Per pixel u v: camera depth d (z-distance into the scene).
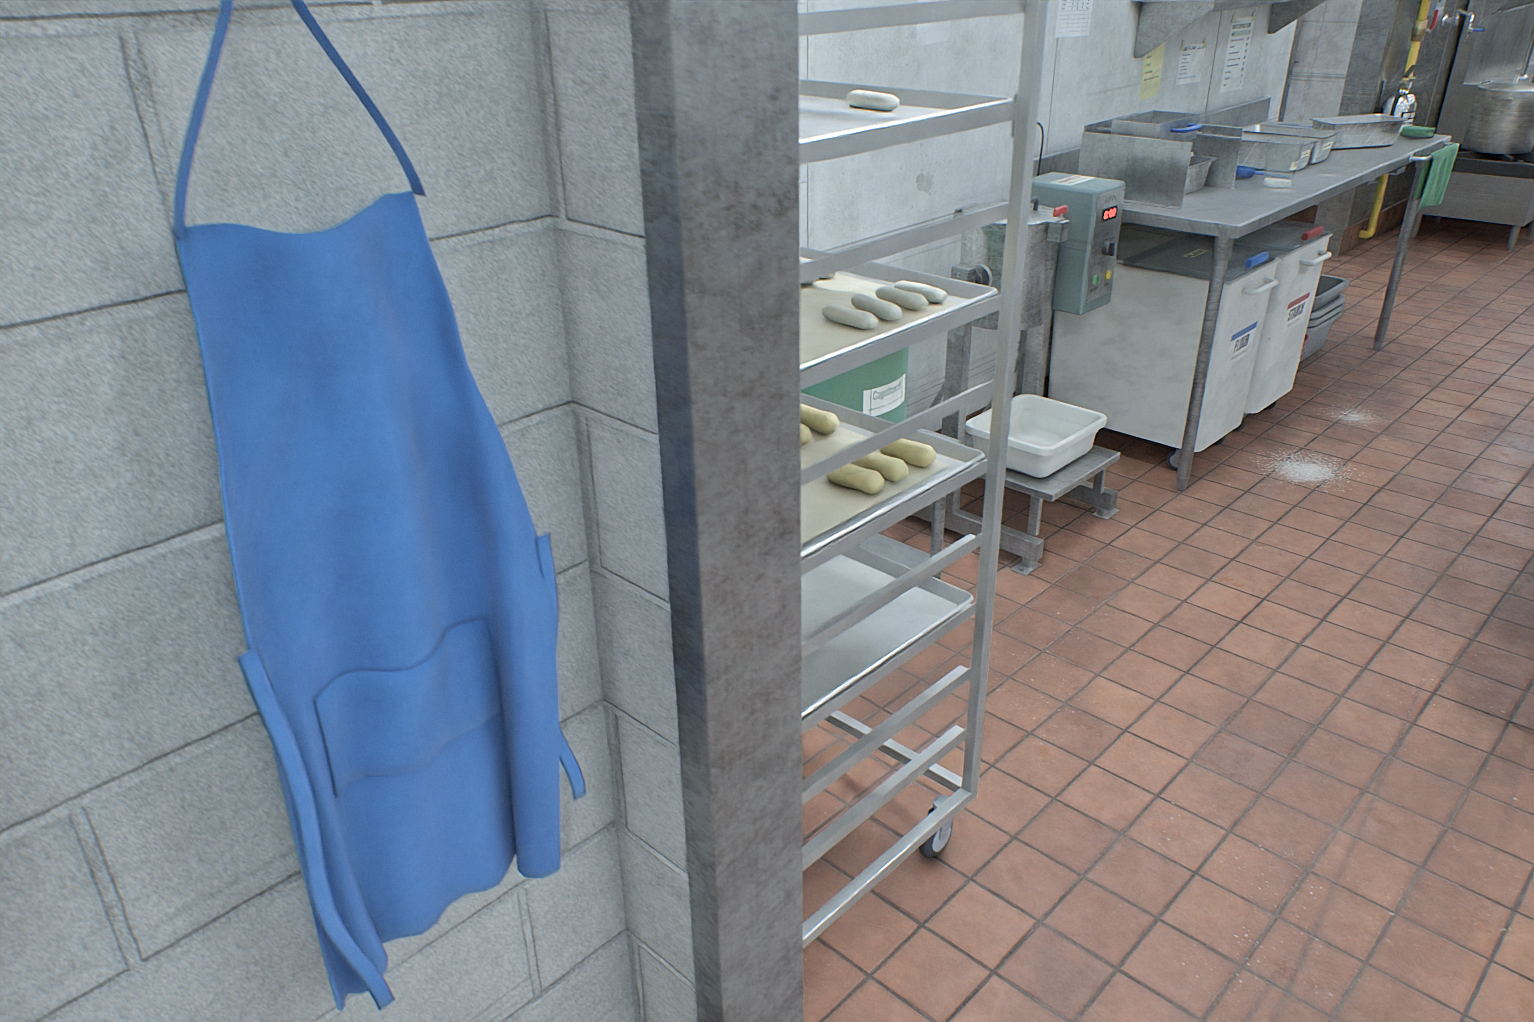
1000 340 1.826
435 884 1.264
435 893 1.268
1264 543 3.438
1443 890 2.200
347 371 0.958
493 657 1.209
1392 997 1.984
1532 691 2.761
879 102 1.751
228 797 1.086
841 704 1.827
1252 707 2.717
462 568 1.147
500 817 1.305
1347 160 4.147
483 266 1.109
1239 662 2.884
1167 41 4.206
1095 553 3.399
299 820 1.013
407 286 0.998
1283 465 3.933
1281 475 3.862
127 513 0.936
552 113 1.090
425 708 1.141
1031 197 3.188
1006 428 1.895
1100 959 2.060
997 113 1.636
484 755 1.247
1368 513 3.603
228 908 1.124
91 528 0.920
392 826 1.187
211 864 1.095
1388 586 3.205
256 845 1.125
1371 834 2.335
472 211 1.081
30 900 0.979
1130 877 2.236
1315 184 3.781
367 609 1.071
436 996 1.376
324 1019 1.259
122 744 0.994
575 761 1.278
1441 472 3.862
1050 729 2.652
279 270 0.898
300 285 0.906
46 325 0.852
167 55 0.856
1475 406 4.380
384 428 0.993
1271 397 4.162
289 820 1.047
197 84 0.876
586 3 1.003
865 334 1.684
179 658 1.007
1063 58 3.733
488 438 1.069
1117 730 2.646
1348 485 3.784
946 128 1.558
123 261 0.877
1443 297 5.653
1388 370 4.749
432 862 1.248
